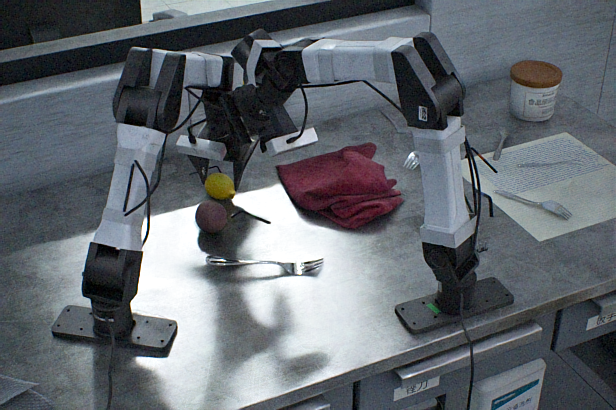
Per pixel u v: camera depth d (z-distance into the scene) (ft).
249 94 5.578
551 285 5.489
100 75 6.314
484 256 5.726
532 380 6.937
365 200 6.068
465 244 5.088
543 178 6.449
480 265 5.652
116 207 4.946
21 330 5.188
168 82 4.941
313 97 7.043
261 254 5.756
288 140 5.308
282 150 5.311
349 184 6.061
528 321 5.449
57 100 6.164
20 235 5.934
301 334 5.151
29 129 6.180
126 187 4.939
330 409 5.110
